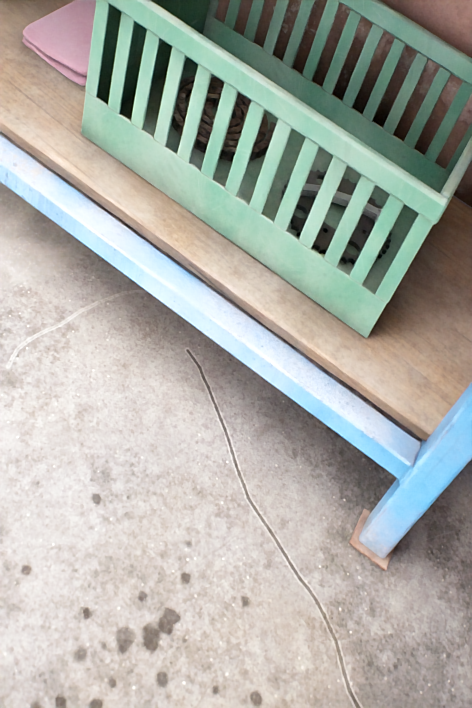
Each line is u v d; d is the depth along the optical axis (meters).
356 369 0.842
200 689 0.760
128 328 1.015
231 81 0.779
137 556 0.825
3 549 0.785
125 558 0.820
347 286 0.847
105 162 0.925
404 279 0.965
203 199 0.891
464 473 1.042
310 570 0.879
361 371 0.842
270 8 1.194
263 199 0.844
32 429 0.880
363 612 0.867
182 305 0.864
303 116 0.756
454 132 1.144
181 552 0.844
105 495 0.857
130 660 0.757
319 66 1.203
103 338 0.992
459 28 1.060
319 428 1.012
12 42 1.016
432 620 0.888
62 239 1.077
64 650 0.743
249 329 0.857
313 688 0.796
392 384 0.844
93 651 0.751
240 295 0.859
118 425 0.919
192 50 0.784
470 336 0.936
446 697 0.835
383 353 0.870
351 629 0.850
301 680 0.797
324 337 0.857
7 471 0.839
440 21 1.069
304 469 0.963
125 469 0.885
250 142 0.812
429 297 0.958
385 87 1.020
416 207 0.744
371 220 1.001
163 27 0.788
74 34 1.035
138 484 0.879
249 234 0.883
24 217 1.081
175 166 0.887
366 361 0.854
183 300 0.859
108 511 0.847
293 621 0.835
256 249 0.889
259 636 0.812
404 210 1.051
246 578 0.849
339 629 0.846
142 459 0.900
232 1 1.071
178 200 0.913
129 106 1.002
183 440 0.934
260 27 1.221
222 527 0.878
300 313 0.868
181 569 0.831
